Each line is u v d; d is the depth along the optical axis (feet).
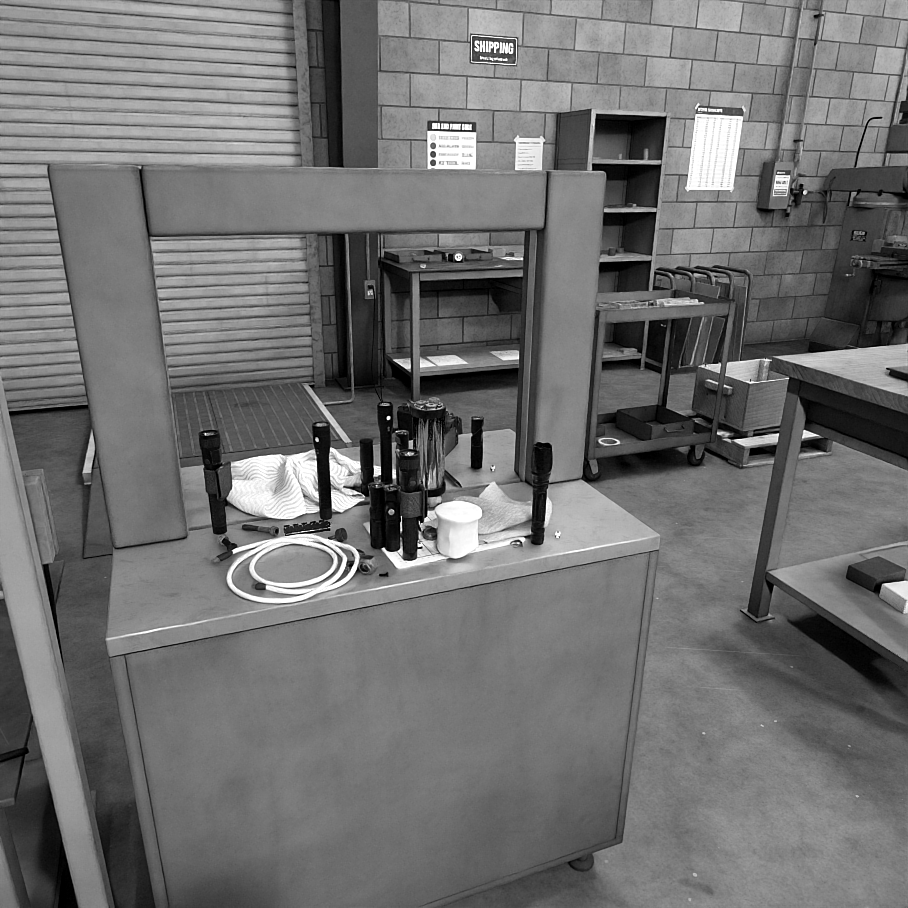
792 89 19.459
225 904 4.022
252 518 4.433
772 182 19.711
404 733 4.071
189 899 3.921
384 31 15.442
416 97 16.117
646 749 6.365
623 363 19.473
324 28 14.967
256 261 15.719
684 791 5.934
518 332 18.958
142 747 3.511
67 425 14.294
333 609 3.636
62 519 10.444
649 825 5.620
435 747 4.189
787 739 6.495
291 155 15.367
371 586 3.702
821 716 6.777
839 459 12.980
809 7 18.829
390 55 15.638
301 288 16.224
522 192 4.172
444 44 15.953
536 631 4.169
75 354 14.986
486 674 4.142
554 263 4.394
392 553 4.009
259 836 3.948
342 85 14.155
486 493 4.562
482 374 18.256
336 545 4.085
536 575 4.031
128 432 3.838
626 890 5.107
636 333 18.975
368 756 4.034
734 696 7.026
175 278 15.238
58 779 3.266
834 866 5.301
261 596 3.605
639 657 4.549
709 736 6.521
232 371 16.246
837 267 20.229
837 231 21.628
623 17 17.177
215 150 14.805
